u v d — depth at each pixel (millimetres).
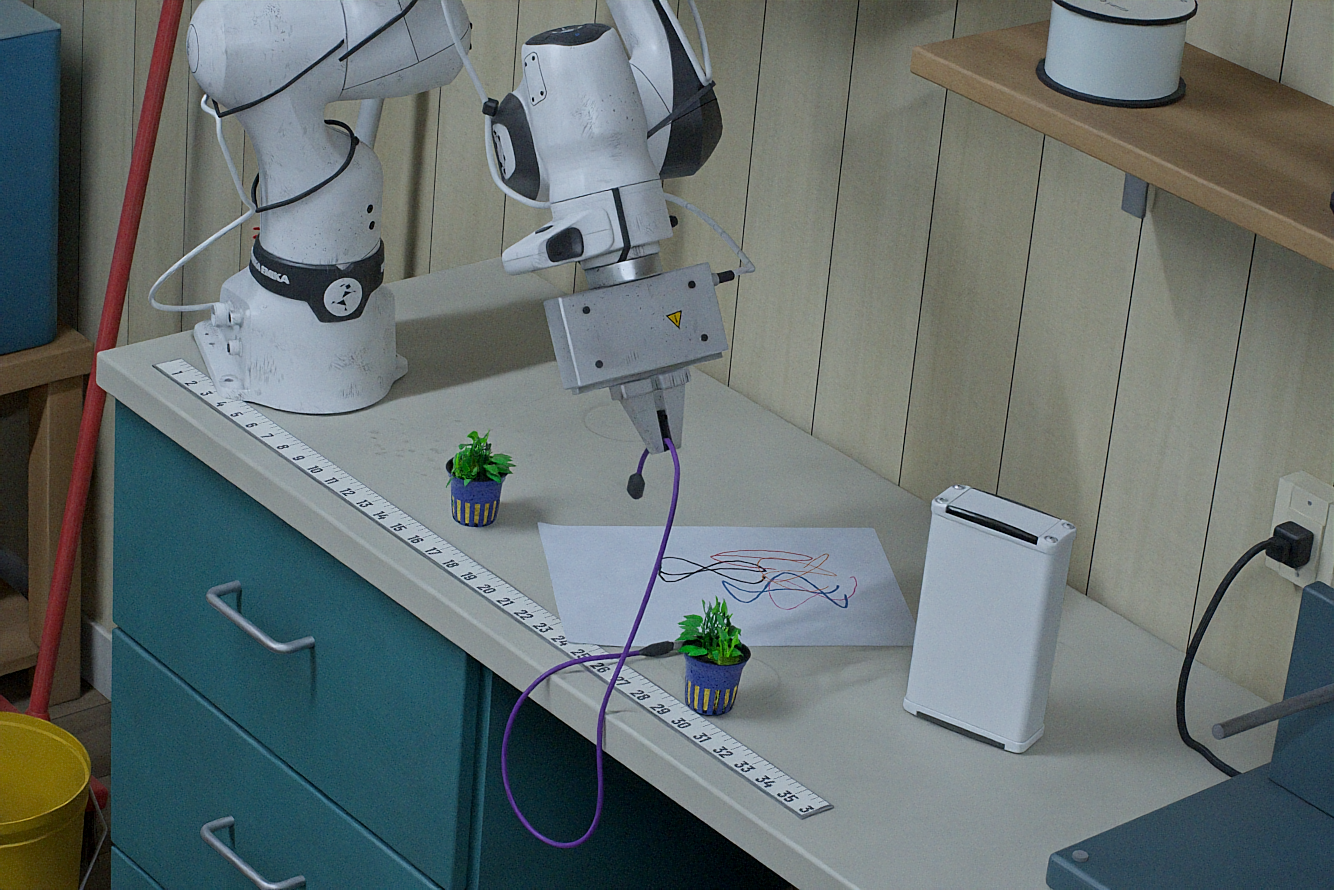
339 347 3161
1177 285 2839
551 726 2996
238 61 3013
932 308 3079
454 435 3161
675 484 2702
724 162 3259
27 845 3762
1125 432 2924
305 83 3040
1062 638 2909
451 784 2974
